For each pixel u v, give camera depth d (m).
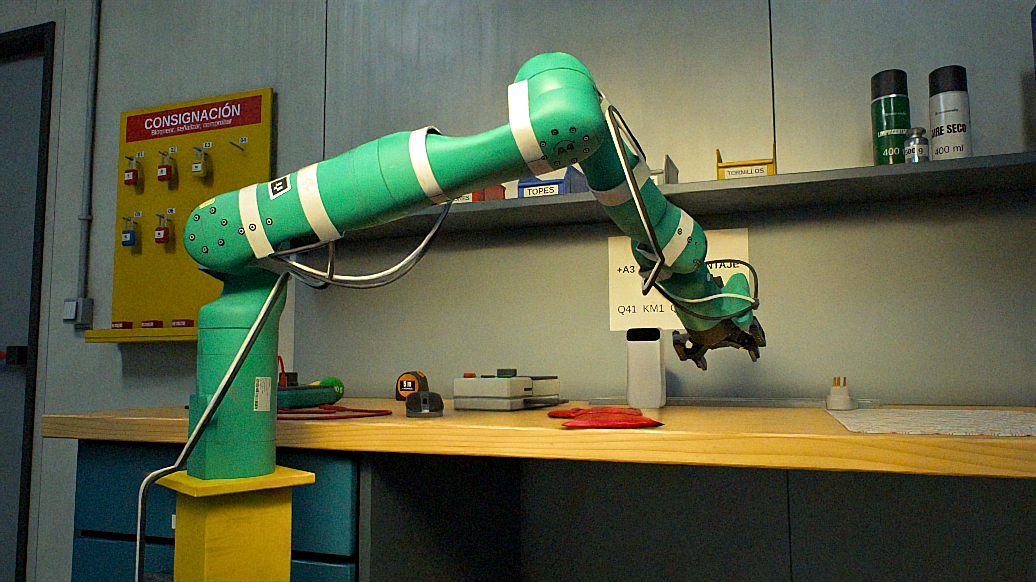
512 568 1.619
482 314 1.764
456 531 1.373
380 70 1.963
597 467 1.668
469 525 1.426
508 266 1.751
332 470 1.119
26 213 2.493
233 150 2.083
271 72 2.092
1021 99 1.435
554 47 1.791
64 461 2.248
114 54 2.318
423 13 1.930
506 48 1.837
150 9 2.279
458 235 1.805
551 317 1.703
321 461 1.127
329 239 0.853
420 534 1.248
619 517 1.641
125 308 2.178
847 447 0.844
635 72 1.714
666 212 0.952
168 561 1.215
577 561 1.666
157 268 2.147
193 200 2.120
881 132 1.370
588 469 1.675
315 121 2.024
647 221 0.841
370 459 1.118
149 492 1.241
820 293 1.504
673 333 1.228
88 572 1.274
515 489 1.653
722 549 1.559
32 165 2.502
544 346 1.703
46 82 2.400
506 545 1.593
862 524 1.470
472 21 1.877
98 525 1.275
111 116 2.300
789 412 1.238
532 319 1.719
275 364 0.902
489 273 1.767
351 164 0.818
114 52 2.319
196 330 1.950
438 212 1.577
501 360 1.737
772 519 1.530
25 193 2.503
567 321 1.688
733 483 1.563
